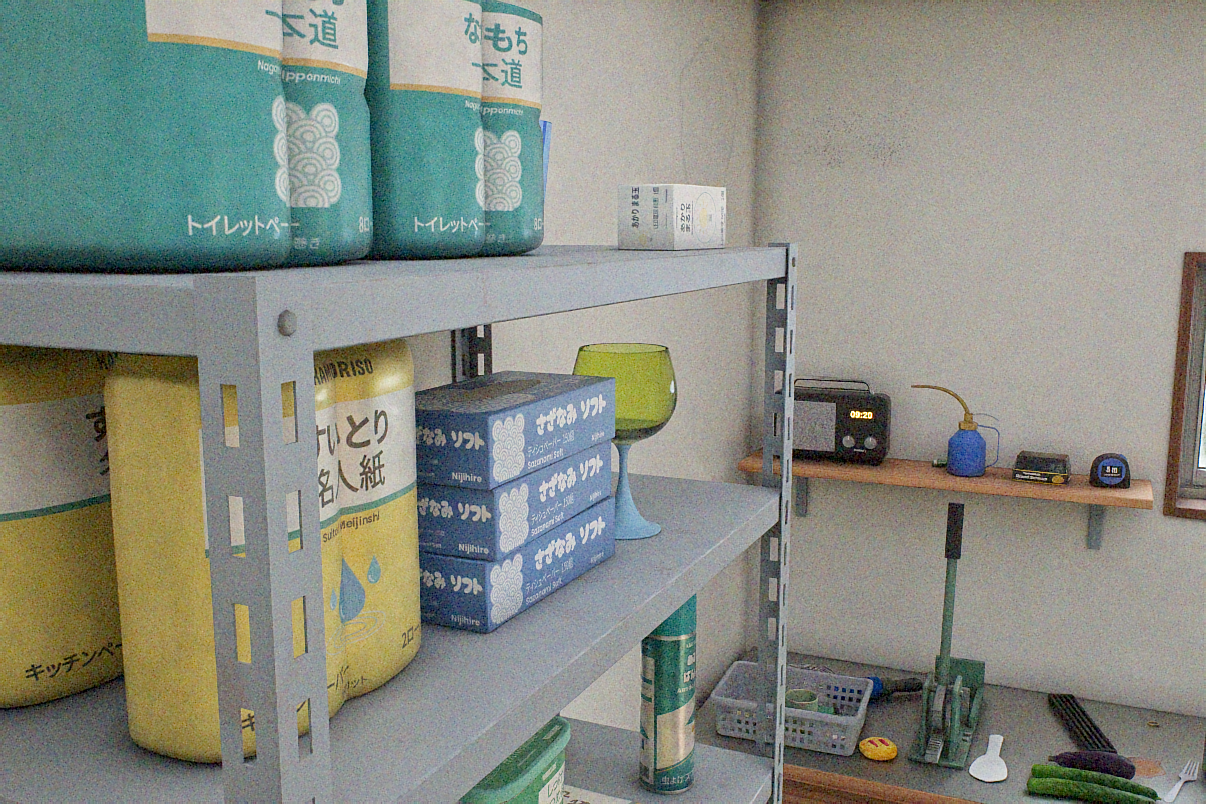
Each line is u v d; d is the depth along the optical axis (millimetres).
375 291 552
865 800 2121
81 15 575
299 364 498
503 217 886
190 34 581
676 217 1081
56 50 585
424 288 591
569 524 953
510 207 888
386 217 800
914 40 2380
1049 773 2062
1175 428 2273
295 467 500
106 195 588
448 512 844
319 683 526
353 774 627
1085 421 2350
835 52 2451
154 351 504
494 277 657
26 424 683
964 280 2410
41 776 623
